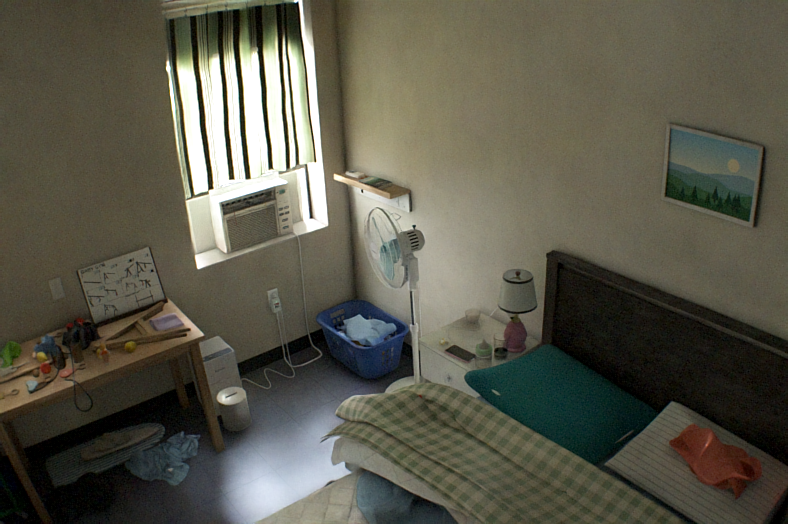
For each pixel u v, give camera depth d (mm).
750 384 2151
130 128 3023
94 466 3064
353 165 3916
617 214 2520
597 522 1817
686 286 2348
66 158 2839
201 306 3611
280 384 3846
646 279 2495
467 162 3126
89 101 2830
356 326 3921
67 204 2912
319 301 4175
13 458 2460
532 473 2059
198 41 3144
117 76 2887
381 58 3392
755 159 1947
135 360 2770
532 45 2585
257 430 3440
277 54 3474
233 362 3524
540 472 2053
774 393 2068
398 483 2120
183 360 3630
